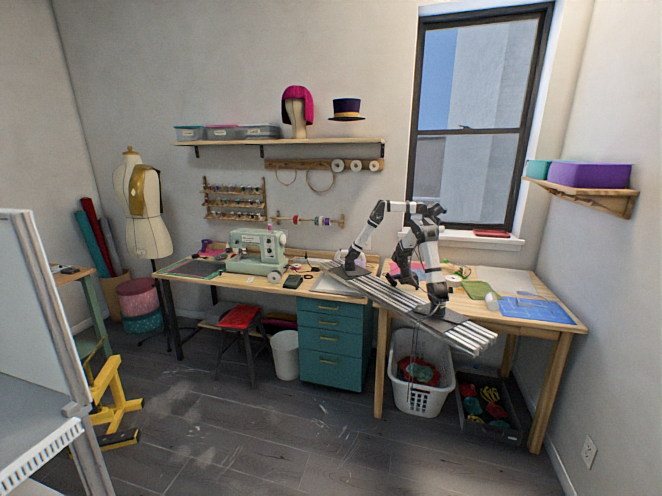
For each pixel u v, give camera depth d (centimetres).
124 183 208.0
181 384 207.0
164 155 243.3
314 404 189.8
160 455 158.6
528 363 191.7
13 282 85.7
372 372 216.7
